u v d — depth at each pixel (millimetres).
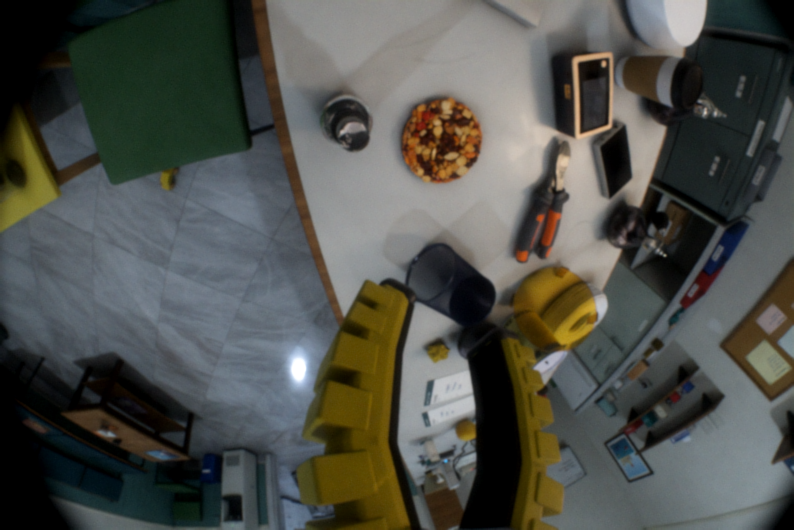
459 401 731
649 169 401
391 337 74
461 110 247
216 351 1500
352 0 164
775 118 520
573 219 411
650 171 405
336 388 55
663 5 162
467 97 248
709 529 1024
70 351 1035
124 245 908
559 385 2519
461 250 373
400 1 174
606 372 1875
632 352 1588
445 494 2357
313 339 1705
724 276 1186
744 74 562
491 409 85
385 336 73
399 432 761
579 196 383
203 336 1396
